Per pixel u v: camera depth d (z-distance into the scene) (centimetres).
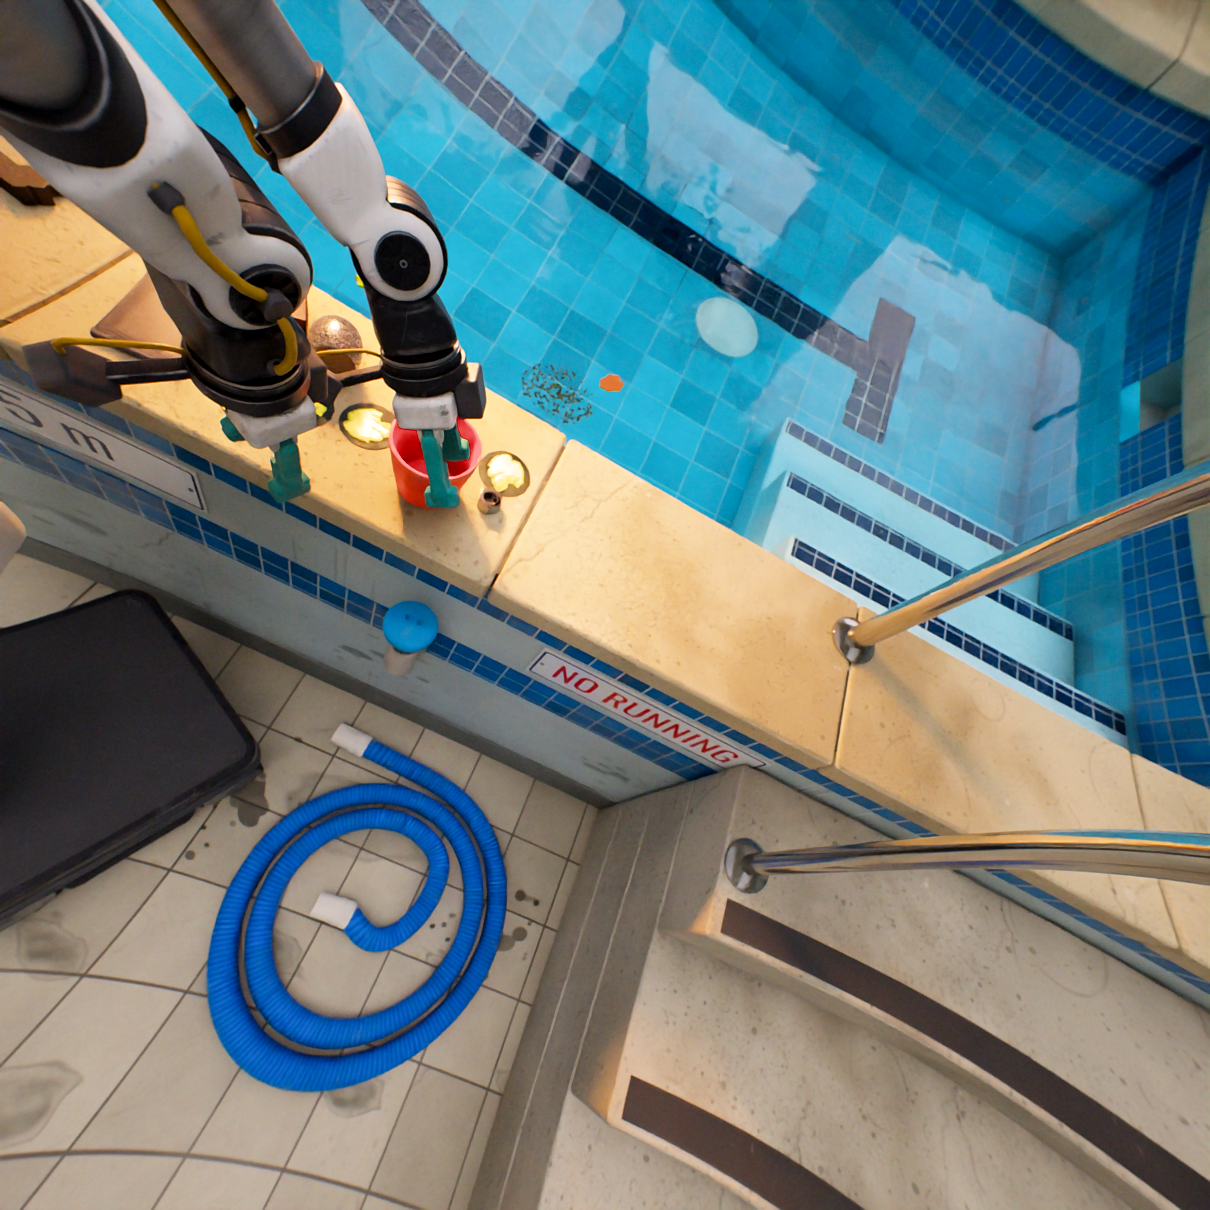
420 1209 127.8
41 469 104.9
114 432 88.3
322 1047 126.5
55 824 108.5
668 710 103.0
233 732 120.7
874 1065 114.9
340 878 139.8
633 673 90.9
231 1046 122.2
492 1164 126.6
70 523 121.4
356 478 83.0
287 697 149.2
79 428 89.9
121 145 28.2
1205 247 210.5
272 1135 124.0
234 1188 121.5
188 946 127.7
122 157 28.4
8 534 43.6
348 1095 128.4
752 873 98.0
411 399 52.8
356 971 134.9
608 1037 106.9
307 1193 123.7
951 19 230.8
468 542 85.4
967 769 102.7
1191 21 236.6
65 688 115.0
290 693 149.8
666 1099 100.6
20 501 119.3
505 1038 140.2
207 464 86.8
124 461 93.7
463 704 135.3
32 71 26.6
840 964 100.7
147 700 118.0
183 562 120.3
